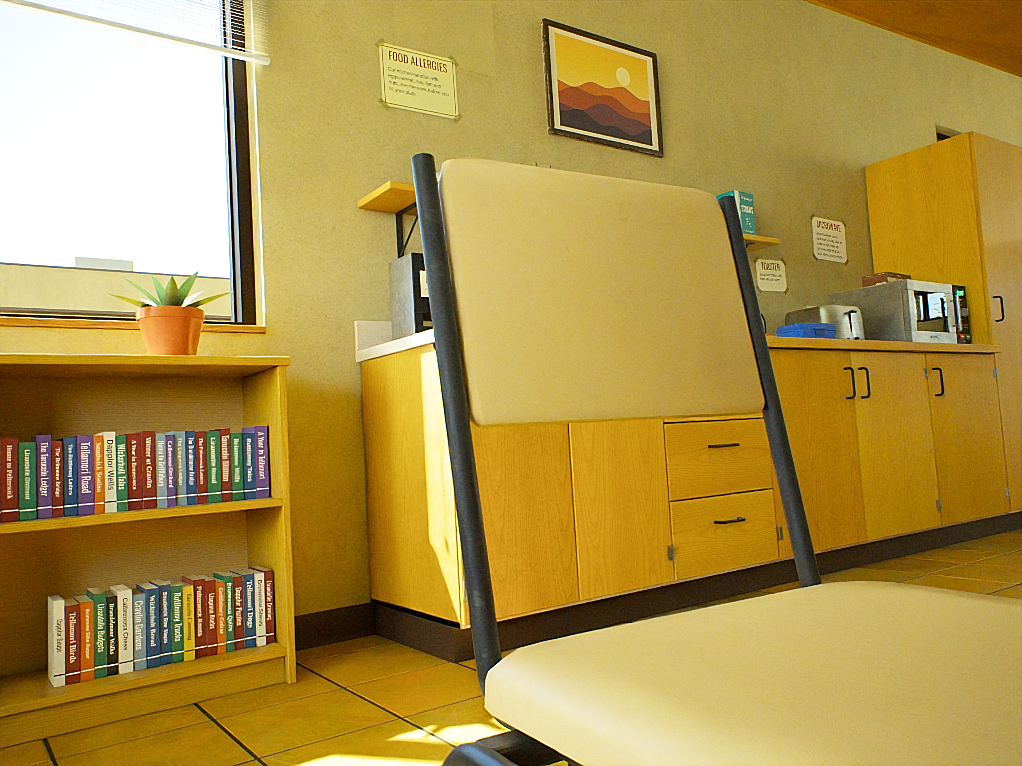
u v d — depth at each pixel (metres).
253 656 2.044
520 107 3.128
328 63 2.678
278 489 2.146
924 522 3.434
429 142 2.875
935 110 5.004
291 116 2.586
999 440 3.877
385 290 2.719
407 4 2.876
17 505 1.854
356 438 2.610
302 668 2.228
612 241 0.729
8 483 1.848
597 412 0.671
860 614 0.585
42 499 1.883
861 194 4.448
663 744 0.375
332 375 2.583
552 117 3.187
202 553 2.291
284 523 2.116
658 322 0.730
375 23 2.794
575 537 2.361
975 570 3.067
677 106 3.650
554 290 0.682
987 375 3.870
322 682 2.082
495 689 0.500
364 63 2.755
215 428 2.342
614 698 0.432
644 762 0.377
